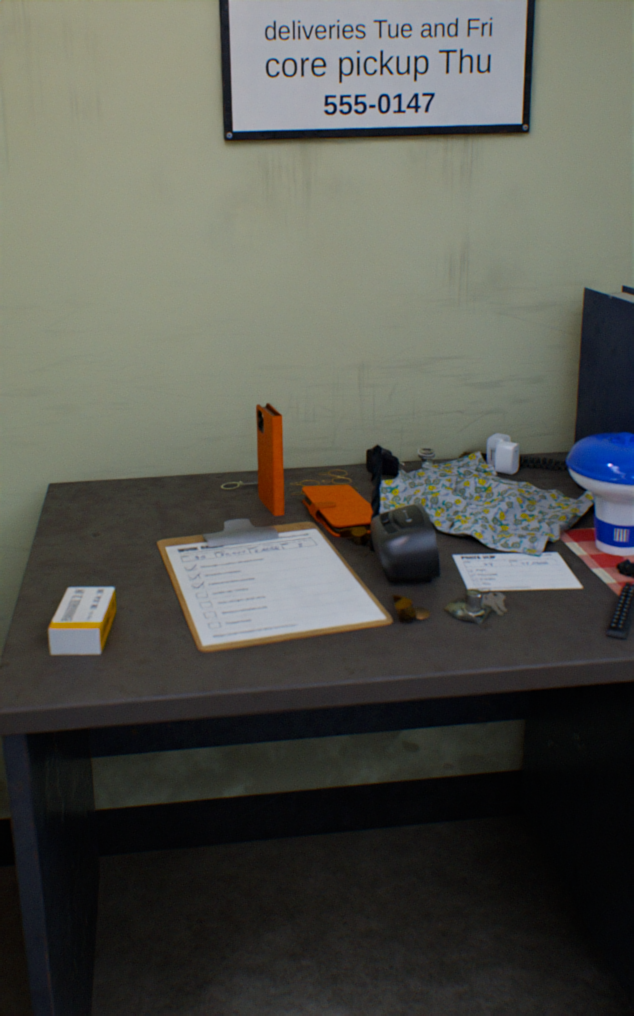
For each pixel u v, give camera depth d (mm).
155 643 1116
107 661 1081
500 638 1107
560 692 1662
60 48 1481
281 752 1849
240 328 1625
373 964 1606
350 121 1543
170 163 1543
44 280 1570
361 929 1676
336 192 1584
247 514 1480
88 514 1497
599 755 1522
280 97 1522
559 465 1638
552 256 1652
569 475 1607
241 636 1117
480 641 1101
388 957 1618
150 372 1628
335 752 1862
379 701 1040
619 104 1596
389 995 1548
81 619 1107
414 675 1038
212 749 1831
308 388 1666
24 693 1023
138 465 1669
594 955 1611
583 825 1597
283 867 1821
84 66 1492
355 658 1073
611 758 1480
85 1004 1450
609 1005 1520
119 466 1666
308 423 1682
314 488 1517
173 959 1626
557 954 1615
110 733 1731
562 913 1698
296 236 1595
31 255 1557
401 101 1544
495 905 1719
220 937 1667
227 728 1754
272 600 1200
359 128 1548
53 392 1619
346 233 1603
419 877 1788
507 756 1907
